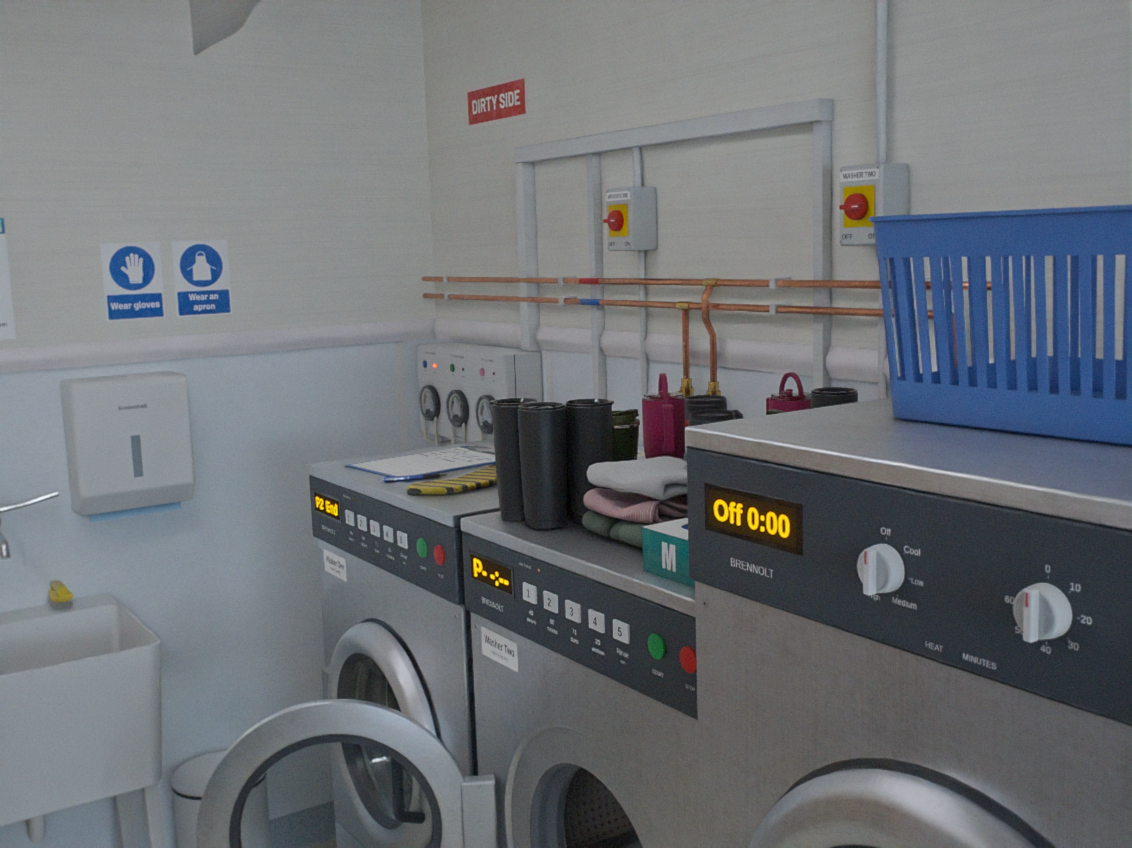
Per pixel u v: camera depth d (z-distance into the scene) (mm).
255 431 3336
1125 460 1131
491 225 3285
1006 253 1262
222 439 3286
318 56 3328
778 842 1308
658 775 1703
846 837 1226
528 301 3092
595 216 2841
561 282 2946
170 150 3131
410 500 2260
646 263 2730
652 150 2669
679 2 2540
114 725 2688
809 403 2120
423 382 3467
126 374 3119
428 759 2071
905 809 1154
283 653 3450
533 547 1899
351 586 2574
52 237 2992
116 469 3010
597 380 2897
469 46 3280
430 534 2205
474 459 2644
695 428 1410
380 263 3495
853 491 1211
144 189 3104
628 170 2749
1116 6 1744
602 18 2769
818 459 1245
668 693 1645
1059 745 1054
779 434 1345
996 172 1941
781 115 2273
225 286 3247
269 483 3374
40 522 3045
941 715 1161
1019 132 1898
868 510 1197
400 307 3546
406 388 3584
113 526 3147
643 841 1769
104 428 2983
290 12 3271
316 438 3439
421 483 2344
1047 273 1883
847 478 1218
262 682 3423
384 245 3497
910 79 2063
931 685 1167
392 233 3507
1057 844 1066
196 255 3195
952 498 1111
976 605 1100
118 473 3014
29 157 2945
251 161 3253
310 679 3506
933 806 1136
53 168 2977
